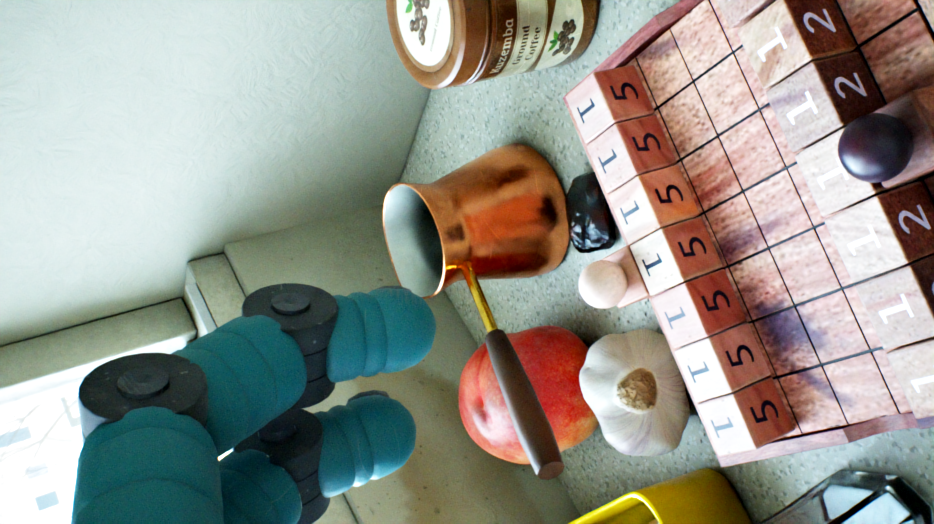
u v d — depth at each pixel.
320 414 0.134
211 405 0.110
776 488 0.508
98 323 0.724
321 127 0.679
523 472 0.687
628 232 0.445
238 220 0.718
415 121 0.730
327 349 0.126
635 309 0.569
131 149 0.601
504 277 0.611
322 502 0.132
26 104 0.532
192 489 0.094
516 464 0.689
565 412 0.570
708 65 0.413
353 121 0.692
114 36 0.525
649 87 0.447
